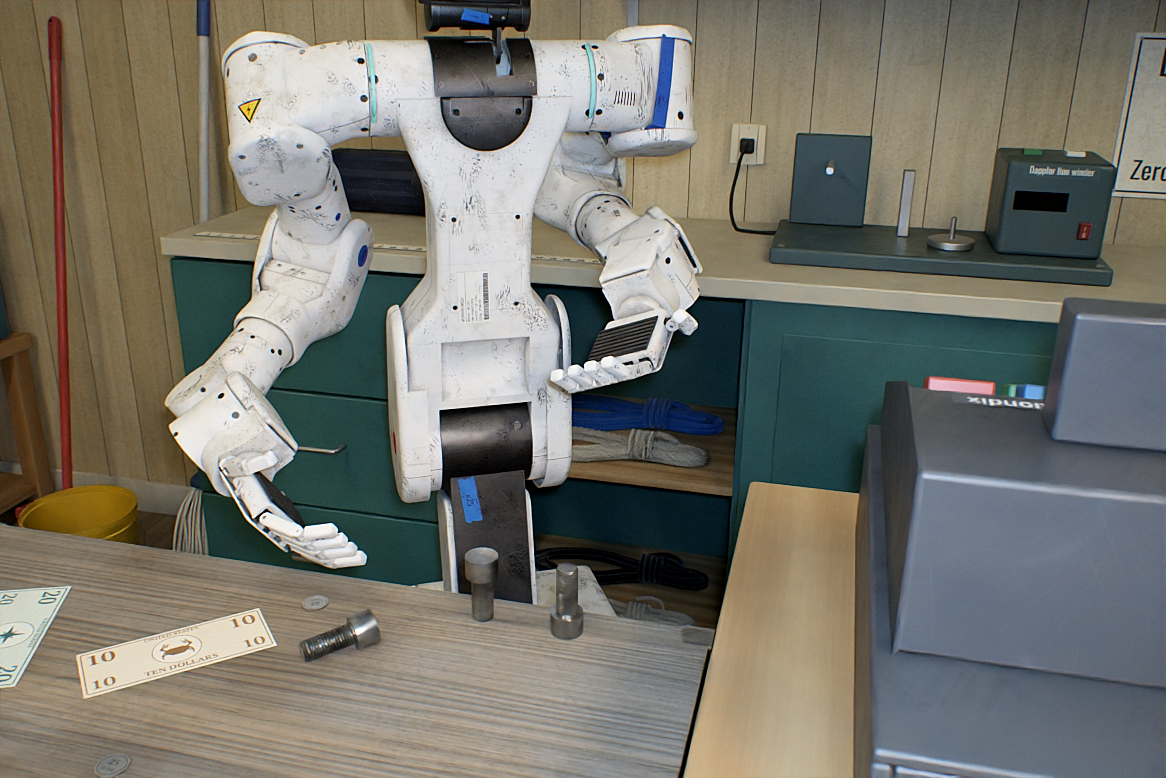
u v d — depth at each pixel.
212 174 2.449
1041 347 1.662
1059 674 0.525
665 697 0.852
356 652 0.905
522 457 1.326
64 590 0.990
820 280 1.722
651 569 2.290
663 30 1.203
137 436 2.773
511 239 1.202
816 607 0.762
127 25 2.371
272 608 0.968
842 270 1.787
